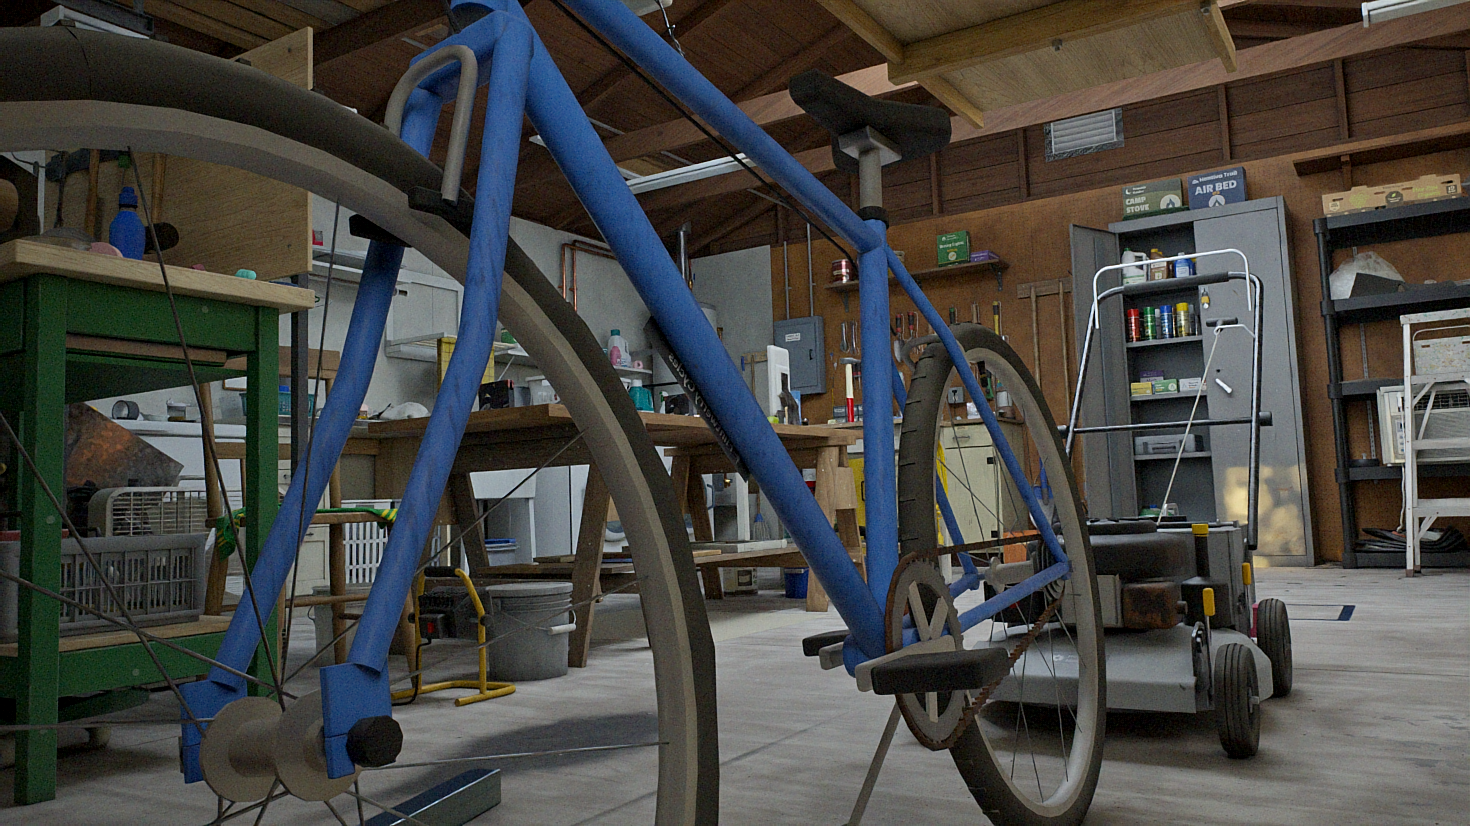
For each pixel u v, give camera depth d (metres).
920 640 1.008
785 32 6.088
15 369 1.924
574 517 6.034
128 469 3.067
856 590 0.963
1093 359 5.938
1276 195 6.153
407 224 0.603
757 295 7.980
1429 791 1.491
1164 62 2.237
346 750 0.449
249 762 0.481
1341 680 2.348
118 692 1.947
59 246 1.758
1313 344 6.007
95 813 1.633
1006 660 0.813
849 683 2.542
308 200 2.182
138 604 1.992
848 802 1.542
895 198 7.531
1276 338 5.704
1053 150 6.953
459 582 3.334
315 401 0.551
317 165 0.555
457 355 0.551
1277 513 5.652
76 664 1.781
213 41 4.767
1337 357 5.879
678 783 0.698
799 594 4.821
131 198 2.199
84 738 2.084
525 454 3.389
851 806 1.522
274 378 2.126
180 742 0.523
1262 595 4.212
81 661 1.788
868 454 1.090
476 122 5.971
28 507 1.746
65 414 2.700
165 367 1.985
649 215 7.711
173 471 3.164
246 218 2.289
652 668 2.893
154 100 0.484
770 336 7.898
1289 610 3.680
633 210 0.779
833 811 1.500
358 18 4.389
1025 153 6.996
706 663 0.731
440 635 2.500
